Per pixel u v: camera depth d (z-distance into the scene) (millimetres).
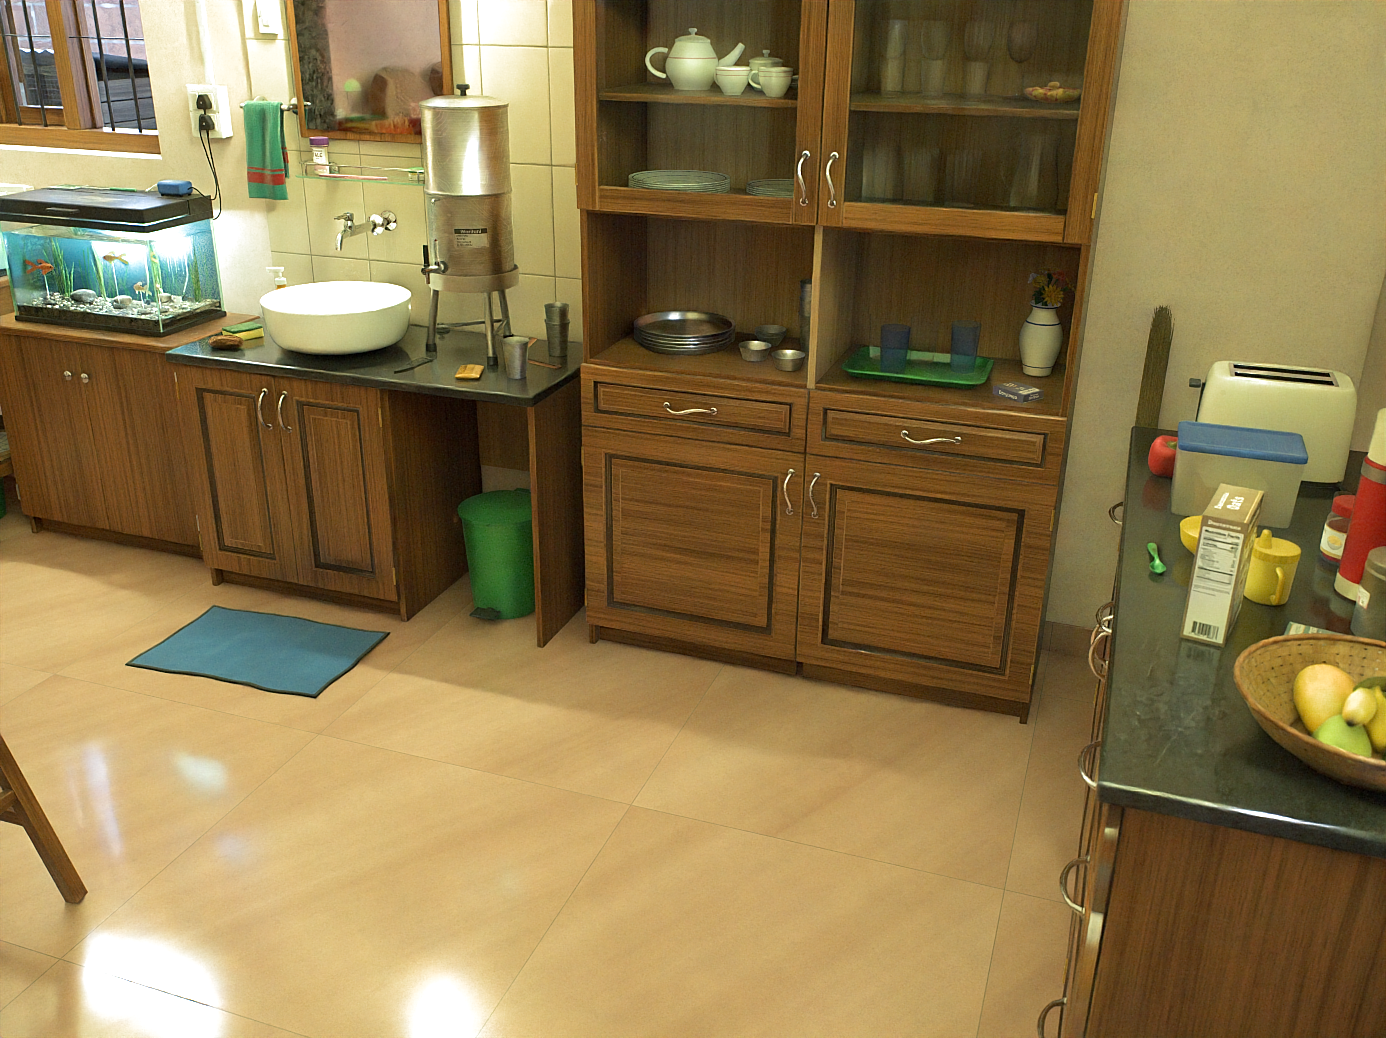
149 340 3595
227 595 3660
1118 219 2957
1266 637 1794
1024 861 2579
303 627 3472
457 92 3397
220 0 3547
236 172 3737
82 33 3923
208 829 2649
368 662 3307
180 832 2639
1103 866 1518
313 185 3655
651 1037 2137
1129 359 3064
